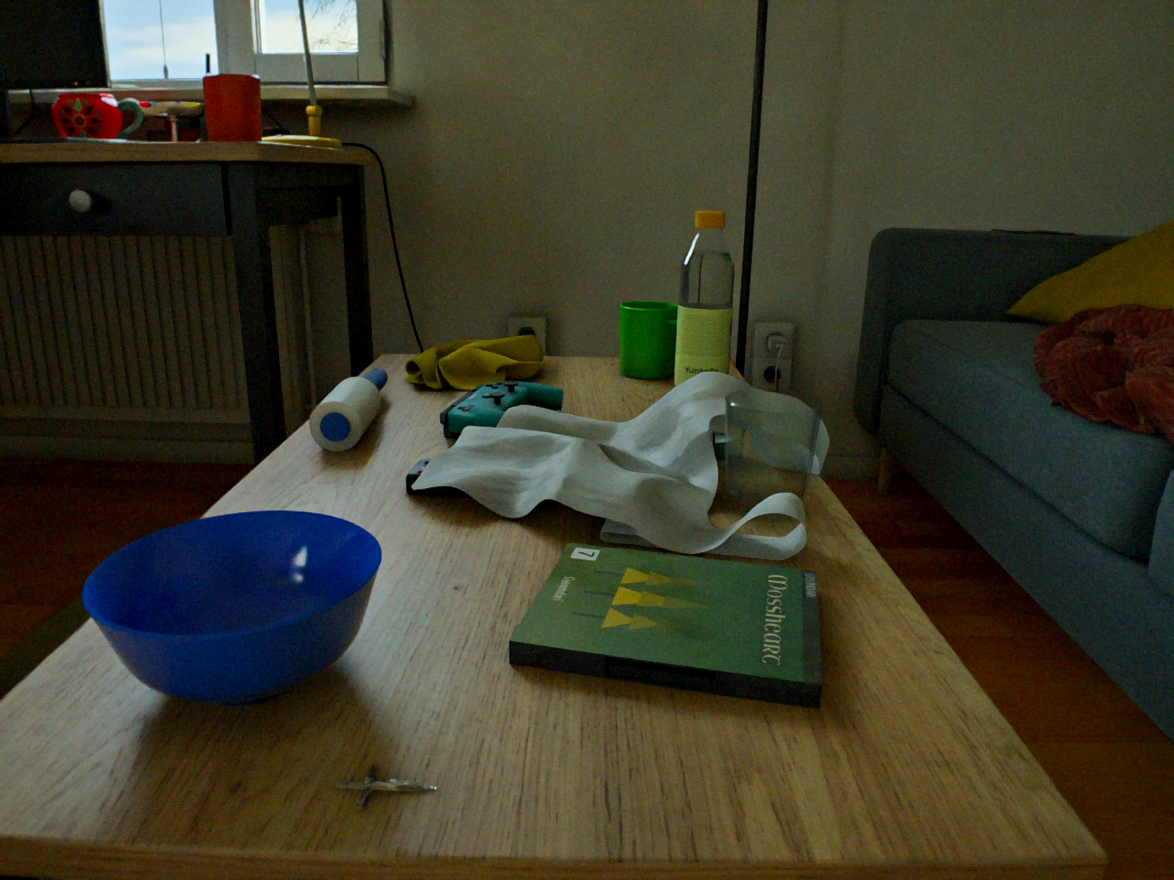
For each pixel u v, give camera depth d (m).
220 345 1.860
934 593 1.447
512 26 1.740
